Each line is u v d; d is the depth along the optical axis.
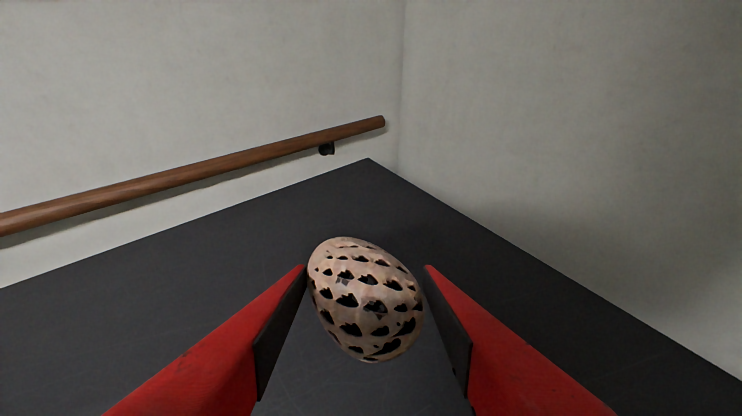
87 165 0.541
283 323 0.108
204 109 0.615
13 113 0.451
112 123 0.532
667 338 0.307
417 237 0.449
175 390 0.062
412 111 0.943
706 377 0.274
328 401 0.261
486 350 0.078
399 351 0.132
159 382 0.064
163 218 0.677
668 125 0.452
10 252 0.535
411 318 0.137
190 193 0.687
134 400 0.059
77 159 0.527
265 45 0.626
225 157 0.629
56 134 0.493
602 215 0.583
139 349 0.304
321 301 0.132
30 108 0.460
